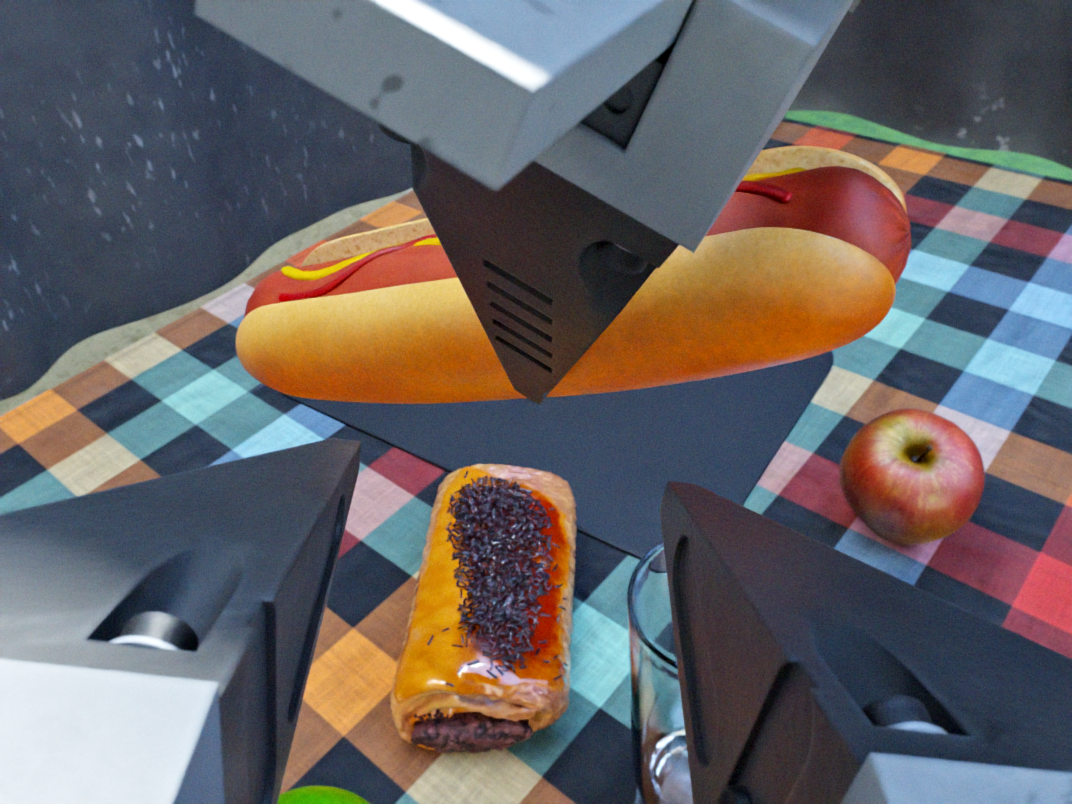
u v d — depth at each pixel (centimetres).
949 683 7.3
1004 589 39.4
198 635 7.1
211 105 59.5
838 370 52.0
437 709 34.5
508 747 35.4
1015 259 59.5
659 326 14.1
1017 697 7.3
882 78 75.1
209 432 52.1
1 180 52.5
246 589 7.2
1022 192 66.4
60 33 51.0
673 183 7.6
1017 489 43.8
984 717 6.8
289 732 8.9
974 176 68.8
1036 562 40.4
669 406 50.4
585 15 5.2
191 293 63.2
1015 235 61.8
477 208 9.6
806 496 44.6
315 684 38.4
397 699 33.9
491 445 49.0
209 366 57.2
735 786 8.2
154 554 7.6
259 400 54.0
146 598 7.1
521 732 33.9
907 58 72.4
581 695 37.0
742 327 13.6
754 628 8.2
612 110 7.7
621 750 35.0
